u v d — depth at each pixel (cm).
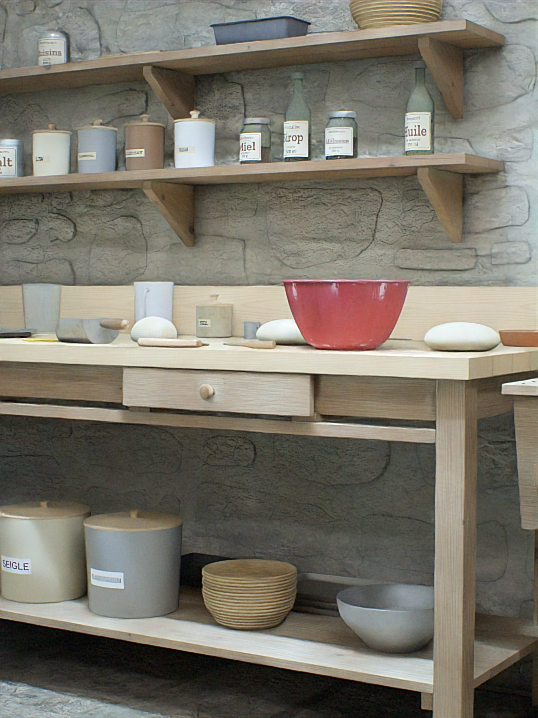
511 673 339.4
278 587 317.8
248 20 347.5
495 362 276.8
